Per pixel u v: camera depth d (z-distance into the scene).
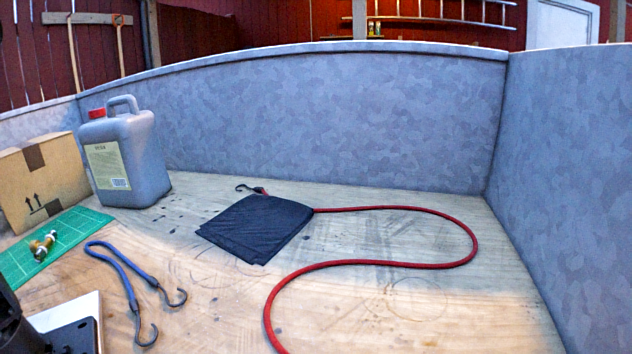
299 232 0.417
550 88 0.254
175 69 0.564
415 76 0.444
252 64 0.519
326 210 0.470
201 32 2.608
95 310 0.229
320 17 2.965
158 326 0.237
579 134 0.202
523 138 0.339
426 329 0.235
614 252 0.138
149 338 0.220
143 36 1.795
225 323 0.252
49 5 0.938
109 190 0.481
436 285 0.292
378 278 0.314
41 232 0.386
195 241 0.394
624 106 0.130
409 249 0.363
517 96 0.353
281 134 0.576
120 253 0.342
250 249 0.372
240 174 0.657
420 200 0.502
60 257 0.324
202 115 0.611
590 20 1.827
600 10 1.696
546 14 2.077
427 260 0.337
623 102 0.130
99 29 1.401
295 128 0.560
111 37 1.533
